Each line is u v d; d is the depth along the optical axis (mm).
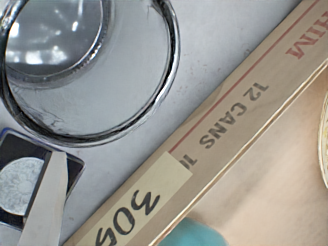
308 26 354
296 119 411
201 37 358
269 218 437
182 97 368
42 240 144
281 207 438
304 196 444
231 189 409
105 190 369
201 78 369
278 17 377
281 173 424
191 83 367
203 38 359
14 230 352
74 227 370
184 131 365
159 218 327
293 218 448
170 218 321
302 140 421
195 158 341
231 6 359
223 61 371
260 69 357
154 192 343
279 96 330
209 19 355
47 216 153
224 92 365
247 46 375
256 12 368
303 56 339
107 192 370
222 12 357
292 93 324
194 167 336
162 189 340
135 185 359
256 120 329
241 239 432
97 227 355
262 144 406
